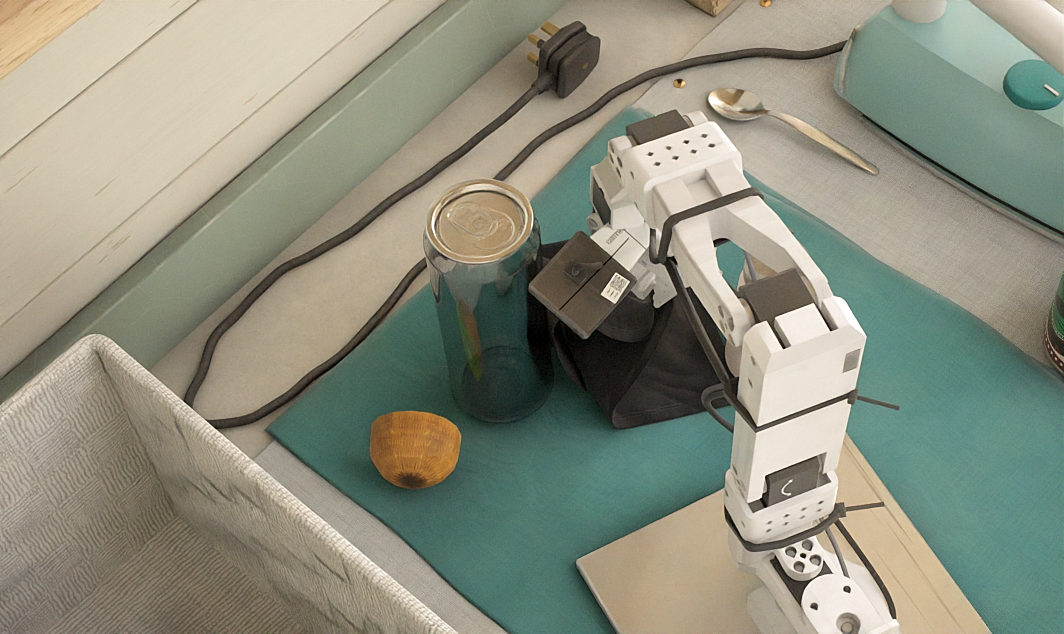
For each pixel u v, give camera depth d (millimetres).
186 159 1070
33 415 894
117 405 948
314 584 906
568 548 1027
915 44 1149
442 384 1100
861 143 1198
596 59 1243
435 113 1238
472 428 1080
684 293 856
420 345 1117
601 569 1006
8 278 996
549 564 1021
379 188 1207
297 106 1132
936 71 1139
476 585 1017
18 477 913
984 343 1092
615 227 933
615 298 919
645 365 1045
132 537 1035
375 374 1106
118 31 959
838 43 1235
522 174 1206
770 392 795
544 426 1078
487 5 1215
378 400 1095
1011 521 1018
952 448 1050
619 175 908
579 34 1226
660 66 1258
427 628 795
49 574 985
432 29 1183
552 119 1234
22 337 1034
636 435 1070
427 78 1205
